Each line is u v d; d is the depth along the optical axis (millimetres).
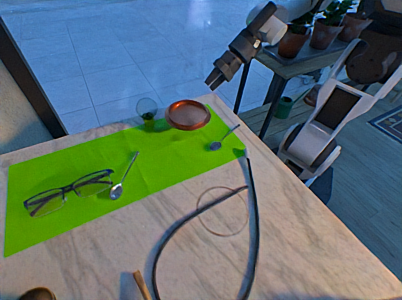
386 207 1346
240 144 456
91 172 396
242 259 307
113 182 384
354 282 292
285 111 1377
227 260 306
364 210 1328
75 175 391
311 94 1508
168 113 452
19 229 325
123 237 322
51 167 402
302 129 805
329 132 760
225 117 515
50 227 327
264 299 276
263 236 330
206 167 413
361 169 1541
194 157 428
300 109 1506
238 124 491
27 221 333
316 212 359
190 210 354
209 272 295
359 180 1477
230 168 414
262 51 1086
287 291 283
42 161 410
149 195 370
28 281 281
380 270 303
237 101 1346
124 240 319
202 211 348
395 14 518
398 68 610
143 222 338
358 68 662
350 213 1312
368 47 612
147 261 302
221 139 464
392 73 622
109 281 284
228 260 306
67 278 285
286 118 1434
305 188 389
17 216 338
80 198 361
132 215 345
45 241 315
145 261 302
